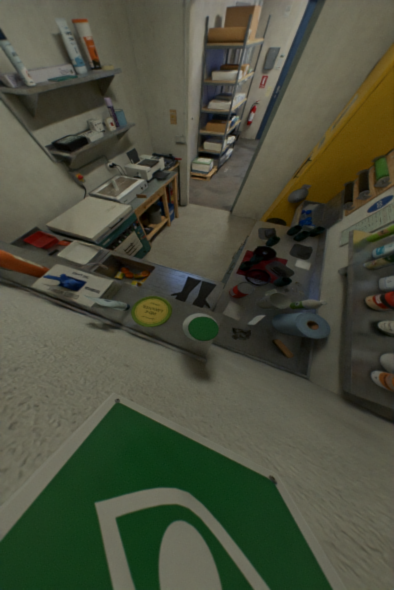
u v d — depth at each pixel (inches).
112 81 52.32
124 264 58.48
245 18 75.13
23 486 2.07
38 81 36.11
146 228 90.85
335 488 4.14
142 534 2.00
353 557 2.68
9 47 29.01
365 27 37.63
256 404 8.09
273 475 3.72
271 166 72.79
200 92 95.87
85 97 48.16
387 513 3.92
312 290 40.90
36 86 33.81
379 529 3.39
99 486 2.34
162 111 66.92
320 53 42.65
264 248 48.77
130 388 5.42
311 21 40.81
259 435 5.36
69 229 50.96
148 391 5.64
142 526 2.08
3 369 4.17
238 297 39.71
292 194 61.17
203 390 7.47
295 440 5.87
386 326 18.45
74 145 45.41
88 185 62.93
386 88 33.60
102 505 2.14
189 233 101.16
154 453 3.19
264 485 3.36
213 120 113.15
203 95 100.02
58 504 2.01
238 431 5.15
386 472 5.90
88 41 38.66
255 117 162.04
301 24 109.67
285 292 41.74
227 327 37.31
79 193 61.34
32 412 3.24
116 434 3.32
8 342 5.59
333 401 16.76
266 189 84.08
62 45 39.07
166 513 2.30
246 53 116.02
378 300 19.76
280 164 70.79
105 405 4.05
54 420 3.24
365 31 38.06
